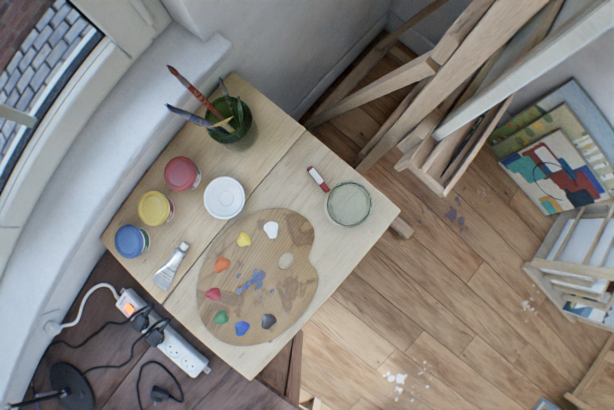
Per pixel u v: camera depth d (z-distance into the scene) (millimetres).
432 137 674
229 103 599
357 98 763
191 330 691
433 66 458
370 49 1570
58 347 753
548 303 1496
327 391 1476
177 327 760
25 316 533
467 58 370
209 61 561
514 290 1503
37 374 746
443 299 1501
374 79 1561
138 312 714
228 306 691
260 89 955
